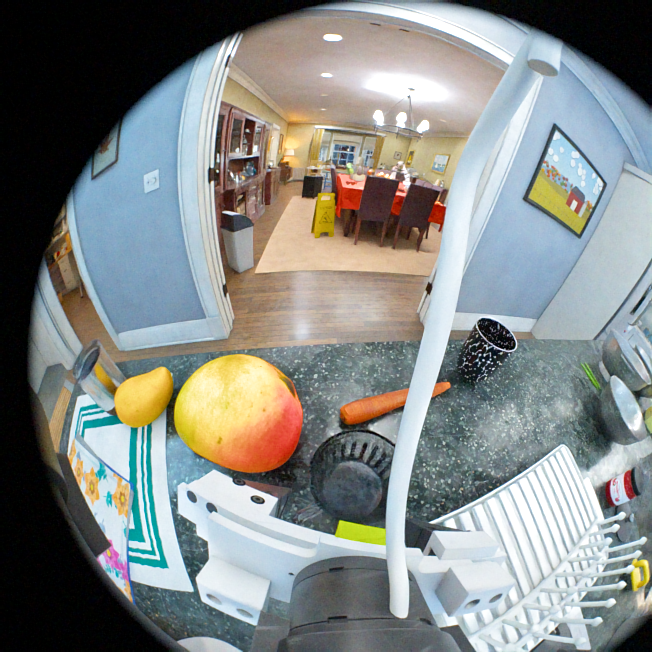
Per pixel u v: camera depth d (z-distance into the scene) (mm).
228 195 1714
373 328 1773
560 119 539
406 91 1819
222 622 68
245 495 87
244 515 71
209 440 138
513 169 919
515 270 1627
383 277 2335
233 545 57
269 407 166
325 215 2563
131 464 135
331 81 1502
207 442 138
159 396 181
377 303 1999
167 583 66
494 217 1206
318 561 64
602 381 517
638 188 671
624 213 956
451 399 340
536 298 1986
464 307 1847
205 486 73
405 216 2601
